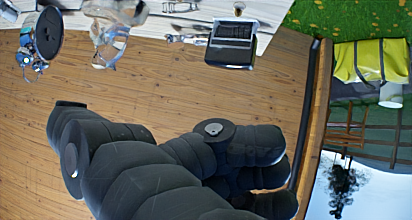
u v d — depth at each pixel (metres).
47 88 1.681
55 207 1.642
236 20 0.393
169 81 1.836
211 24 0.445
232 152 0.078
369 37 1.684
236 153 0.078
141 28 0.527
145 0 0.382
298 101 1.991
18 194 1.578
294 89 1.990
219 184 0.089
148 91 1.808
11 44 1.622
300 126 1.934
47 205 1.629
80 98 1.725
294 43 2.010
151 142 0.054
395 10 1.130
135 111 1.787
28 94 1.649
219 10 0.378
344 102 4.562
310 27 1.886
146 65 1.813
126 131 0.051
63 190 1.666
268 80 1.956
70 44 1.724
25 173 1.609
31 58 0.389
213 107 1.878
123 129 0.051
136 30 0.546
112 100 1.763
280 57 1.982
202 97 1.868
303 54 2.019
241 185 0.091
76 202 1.678
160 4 0.391
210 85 1.881
